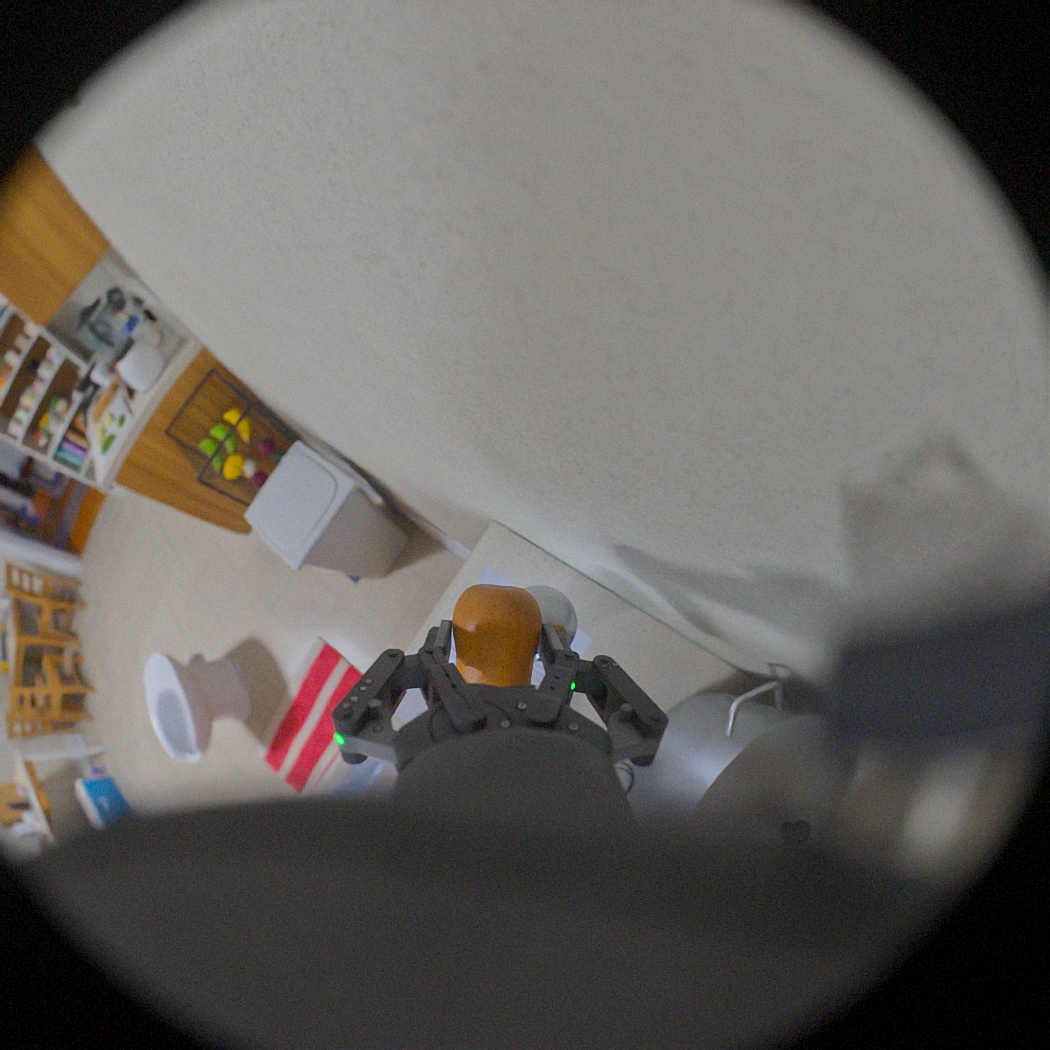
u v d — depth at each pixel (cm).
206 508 107.9
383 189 8.0
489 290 10.9
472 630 17.9
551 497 26.6
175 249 19.2
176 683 83.7
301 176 8.0
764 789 17.5
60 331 74.2
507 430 20.8
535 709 10.8
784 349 6.2
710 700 33.0
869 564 8.9
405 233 9.8
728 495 12.8
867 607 10.6
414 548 140.8
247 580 141.2
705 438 11.1
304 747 115.6
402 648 128.6
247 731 118.0
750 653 29.1
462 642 18.4
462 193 7.3
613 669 14.7
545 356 12.8
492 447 24.7
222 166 7.5
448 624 19.2
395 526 124.7
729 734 22.9
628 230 6.2
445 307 13.1
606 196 5.6
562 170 5.4
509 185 6.5
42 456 86.8
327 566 93.4
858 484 7.2
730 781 19.0
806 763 17.5
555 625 28.7
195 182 8.7
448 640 18.1
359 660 127.8
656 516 18.7
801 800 16.0
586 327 10.2
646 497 17.7
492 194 7.0
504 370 15.2
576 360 11.9
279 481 84.9
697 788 20.8
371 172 7.3
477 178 6.6
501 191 6.8
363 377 26.7
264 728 118.7
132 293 91.7
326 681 124.9
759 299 5.6
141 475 73.9
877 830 10.1
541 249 8.2
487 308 11.9
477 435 24.3
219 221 12.5
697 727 28.4
